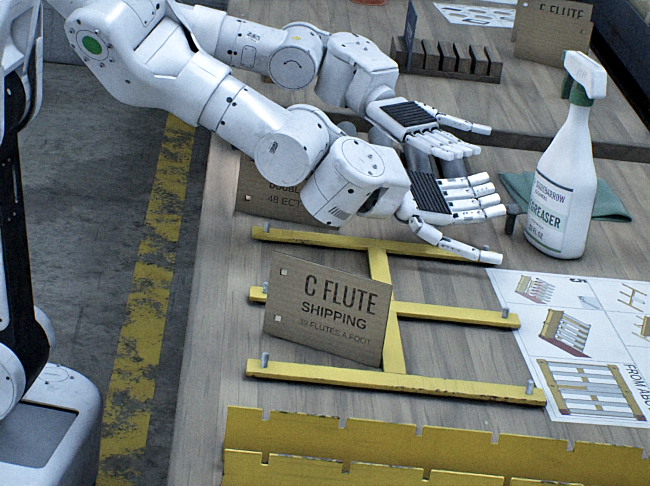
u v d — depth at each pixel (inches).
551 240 85.04
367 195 79.04
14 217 93.33
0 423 103.30
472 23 130.59
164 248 166.28
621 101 113.59
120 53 77.49
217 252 80.64
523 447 60.94
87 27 77.28
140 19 78.31
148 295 154.74
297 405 66.19
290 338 71.85
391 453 61.02
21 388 93.88
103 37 77.22
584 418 68.10
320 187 78.93
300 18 125.47
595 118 108.74
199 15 93.77
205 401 65.57
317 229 85.27
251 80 107.60
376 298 69.28
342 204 78.87
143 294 154.82
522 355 73.37
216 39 93.66
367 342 70.13
